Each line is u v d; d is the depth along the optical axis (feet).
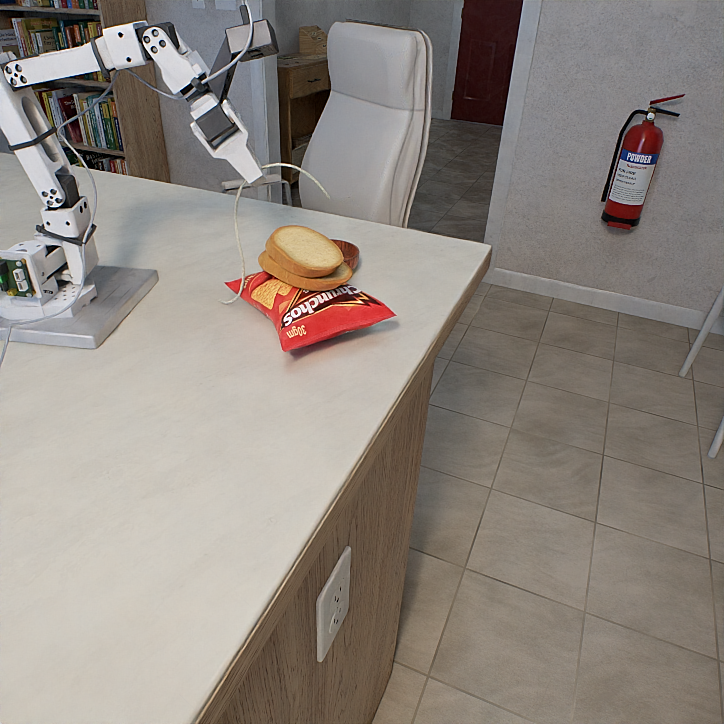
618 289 8.536
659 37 6.754
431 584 4.635
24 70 1.666
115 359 1.932
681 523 5.258
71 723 0.993
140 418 1.686
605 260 8.394
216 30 8.959
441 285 2.496
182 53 1.797
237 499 1.444
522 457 5.922
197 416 1.705
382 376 1.913
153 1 9.125
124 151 9.662
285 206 3.254
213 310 2.235
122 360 1.929
